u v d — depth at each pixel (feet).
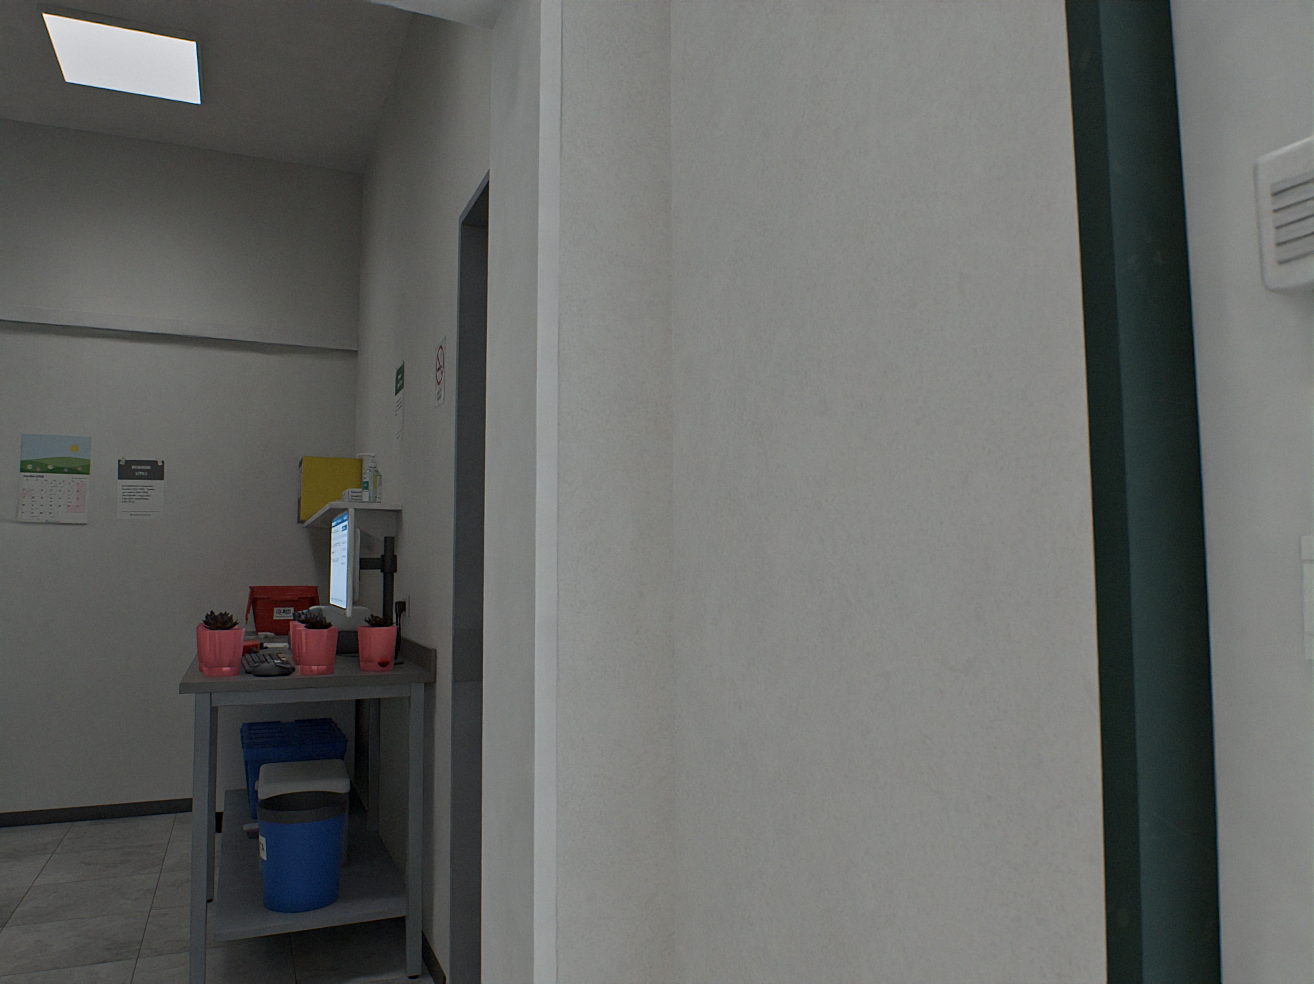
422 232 10.674
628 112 4.265
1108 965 2.003
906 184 2.767
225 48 12.735
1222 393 2.074
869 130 2.942
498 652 4.410
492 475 4.619
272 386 15.976
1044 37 2.286
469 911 8.183
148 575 14.951
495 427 4.594
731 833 3.619
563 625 3.943
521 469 4.140
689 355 4.099
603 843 3.941
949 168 2.596
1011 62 2.387
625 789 4.001
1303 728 1.885
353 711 14.576
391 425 12.422
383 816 12.102
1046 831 2.210
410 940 8.775
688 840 3.959
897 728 2.730
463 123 8.768
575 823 3.896
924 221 2.688
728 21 3.853
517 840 4.027
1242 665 2.011
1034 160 2.309
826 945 3.015
